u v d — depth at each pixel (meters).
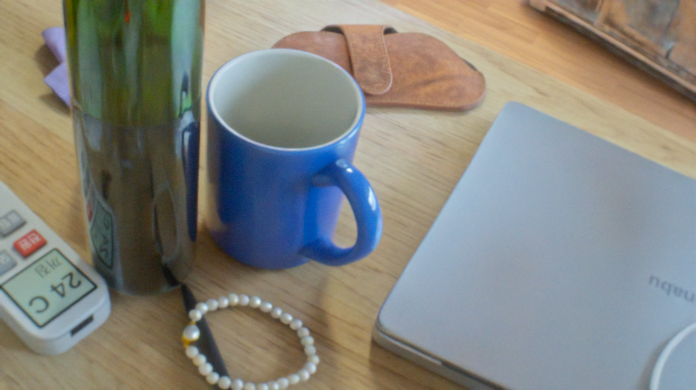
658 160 0.549
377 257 0.452
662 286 0.434
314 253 0.421
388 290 0.435
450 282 0.422
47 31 0.548
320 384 0.383
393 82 0.563
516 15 2.038
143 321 0.397
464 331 0.397
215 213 0.423
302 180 0.387
